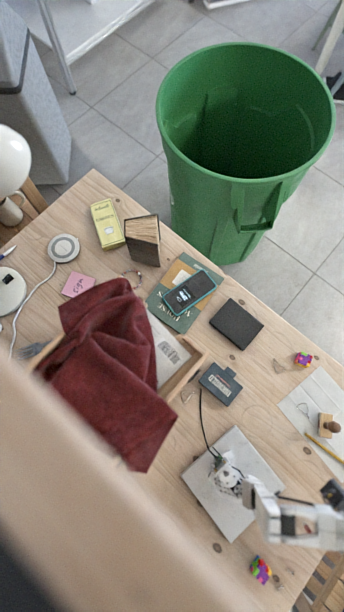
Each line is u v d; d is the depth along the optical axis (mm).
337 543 494
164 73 2135
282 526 508
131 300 641
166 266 928
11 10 1232
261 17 2301
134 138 1976
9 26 1213
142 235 797
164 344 662
